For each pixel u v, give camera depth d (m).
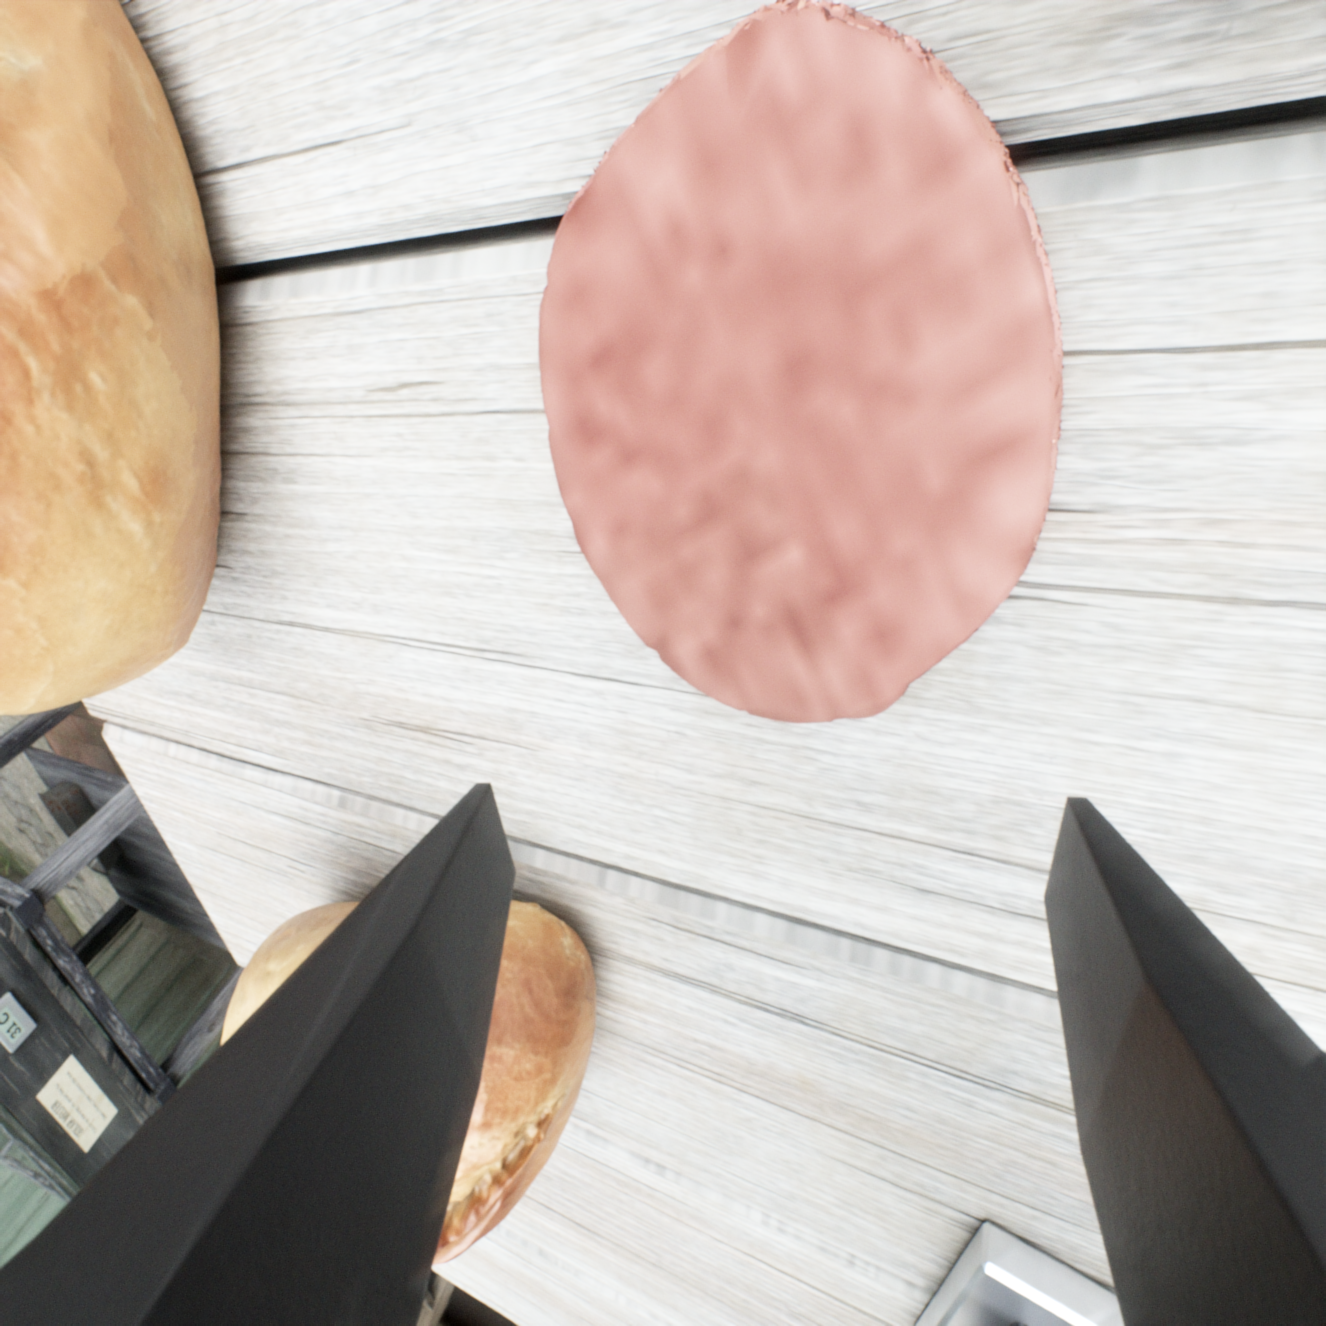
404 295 0.150
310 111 0.140
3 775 3.176
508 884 0.073
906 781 0.153
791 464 0.118
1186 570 0.112
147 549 0.156
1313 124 0.090
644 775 0.187
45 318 0.127
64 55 0.126
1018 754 0.139
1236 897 0.133
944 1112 0.198
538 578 0.170
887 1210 0.234
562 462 0.136
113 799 1.890
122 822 1.876
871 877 0.170
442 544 0.179
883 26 0.090
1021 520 0.107
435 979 0.058
